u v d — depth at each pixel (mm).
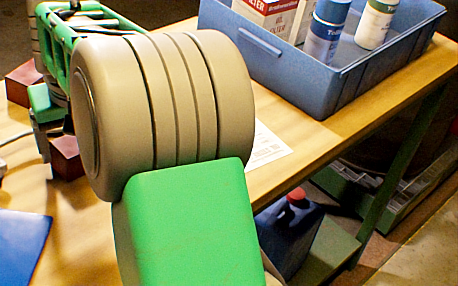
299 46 1314
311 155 1035
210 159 327
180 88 307
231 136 325
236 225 324
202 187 318
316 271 1822
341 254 1895
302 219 1616
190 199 315
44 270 753
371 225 1887
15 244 766
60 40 444
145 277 306
